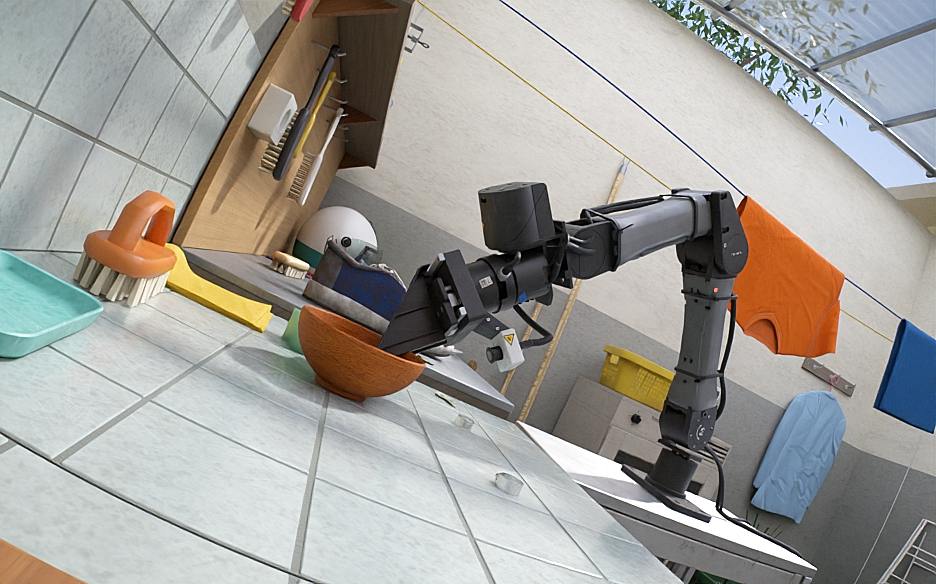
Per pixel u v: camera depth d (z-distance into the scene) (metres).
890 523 2.612
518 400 2.502
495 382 2.475
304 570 0.181
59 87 0.315
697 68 2.656
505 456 0.547
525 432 0.864
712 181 2.693
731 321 0.781
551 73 2.481
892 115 2.910
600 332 2.580
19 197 0.324
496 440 0.609
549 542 0.339
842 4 2.272
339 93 1.371
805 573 0.700
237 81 0.660
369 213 2.325
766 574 0.690
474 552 0.271
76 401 0.204
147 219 0.382
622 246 0.646
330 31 0.947
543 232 0.590
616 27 2.548
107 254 0.356
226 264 0.807
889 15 2.170
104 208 0.466
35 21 0.258
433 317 0.558
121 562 0.132
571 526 0.398
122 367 0.269
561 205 2.514
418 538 0.258
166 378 0.292
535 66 2.463
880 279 3.008
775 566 0.692
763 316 1.595
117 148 0.440
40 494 0.136
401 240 2.359
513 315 2.482
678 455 0.810
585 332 2.562
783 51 2.726
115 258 0.359
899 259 3.047
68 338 0.261
